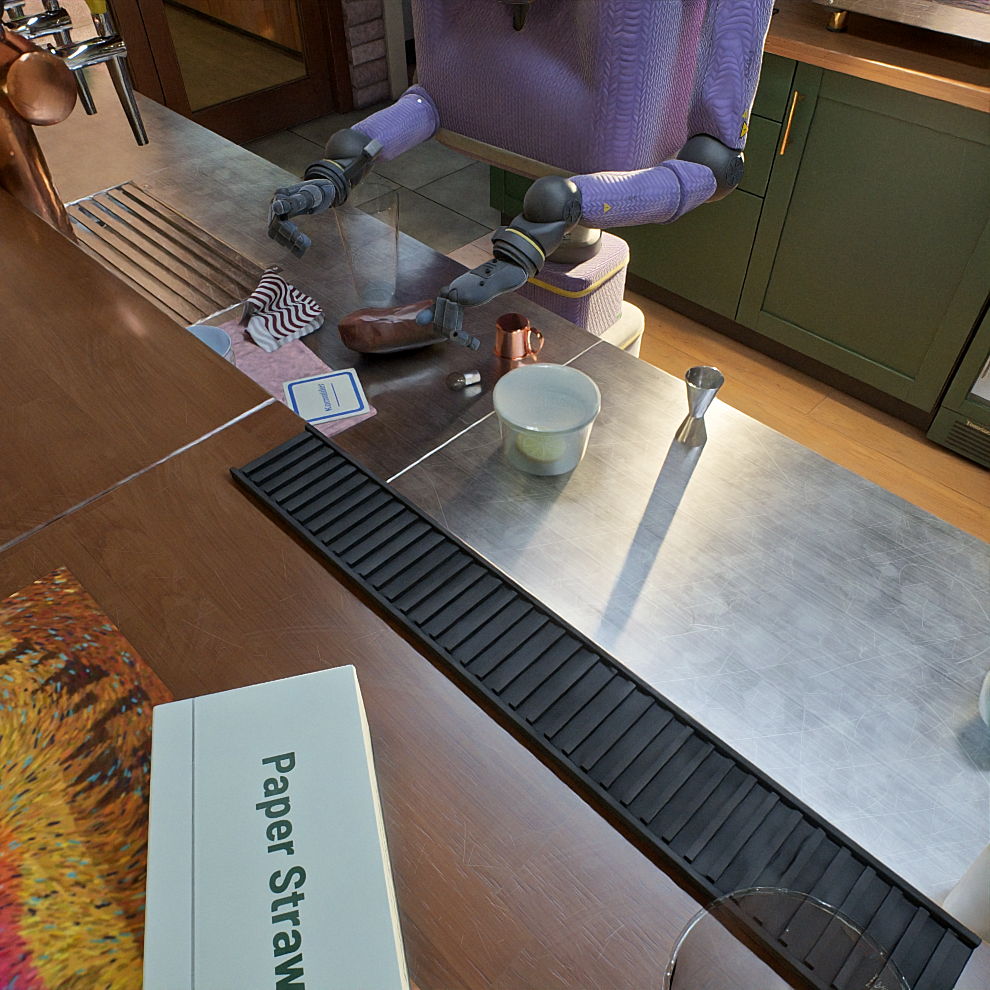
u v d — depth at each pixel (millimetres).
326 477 671
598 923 444
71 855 468
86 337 817
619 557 859
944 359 2124
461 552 616
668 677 760
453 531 885
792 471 946
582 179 1007
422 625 569
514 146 1254
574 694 533
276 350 1104
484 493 924
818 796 682
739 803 482
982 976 425
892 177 1989
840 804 677
